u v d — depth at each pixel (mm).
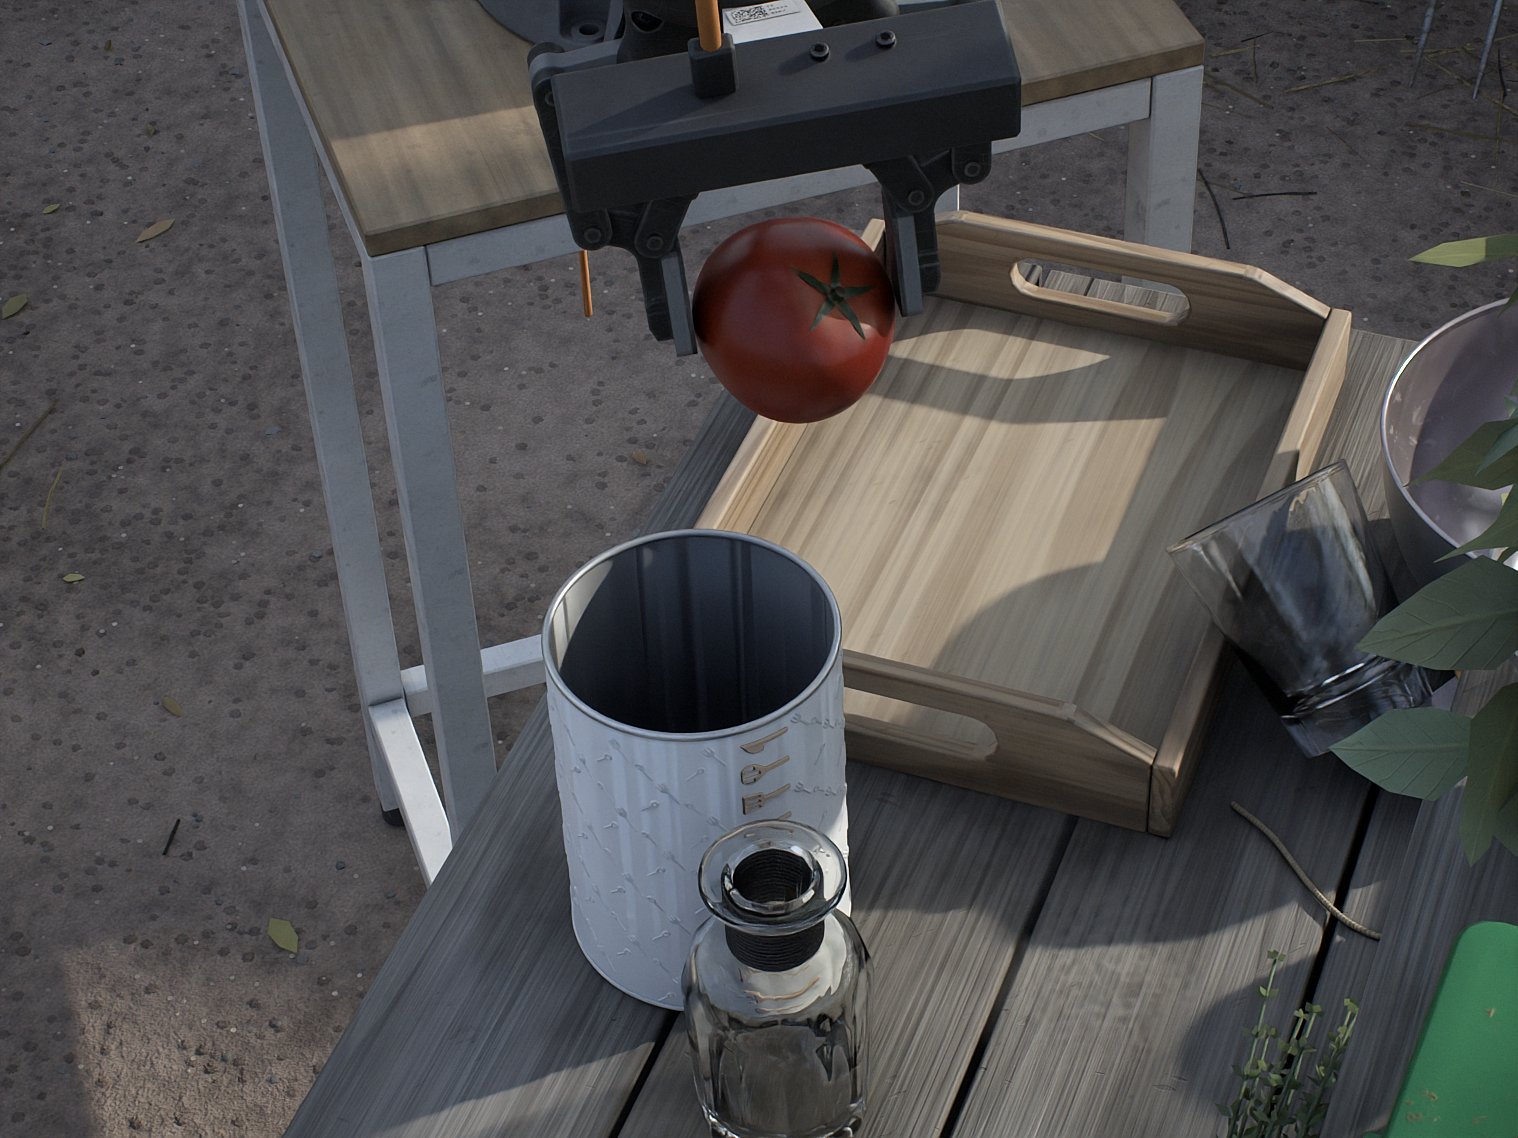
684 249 2854
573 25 1663
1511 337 1362
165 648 2504
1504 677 921
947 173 961
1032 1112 1159
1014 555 1364
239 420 2704
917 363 1461
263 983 2249
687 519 1402
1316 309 1424
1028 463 1407
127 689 2471
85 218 2924
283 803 2376
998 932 1221
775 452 1395
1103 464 1405
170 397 2730
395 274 1581
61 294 2841
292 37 1688
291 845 2345
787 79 849
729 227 2875
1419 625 573
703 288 984
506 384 2725
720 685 1228
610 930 1186
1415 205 2859
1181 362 1454
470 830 1271
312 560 2572
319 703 2452
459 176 1591
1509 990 749
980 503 1389
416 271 1584
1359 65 3023
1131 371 1451
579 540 2576
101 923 2297
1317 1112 1102
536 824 1272
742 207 1627
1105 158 2930
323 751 2414
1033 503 1388
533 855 1260
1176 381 1444
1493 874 866
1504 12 3079
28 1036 2223
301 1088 2180
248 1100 2174
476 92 1644
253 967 2260
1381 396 1444
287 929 2283
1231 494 1387
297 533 2596
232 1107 2170
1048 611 1338
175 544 2592
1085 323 1474
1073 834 1258
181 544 2592
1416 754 598
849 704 1303
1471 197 2864
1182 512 1380
